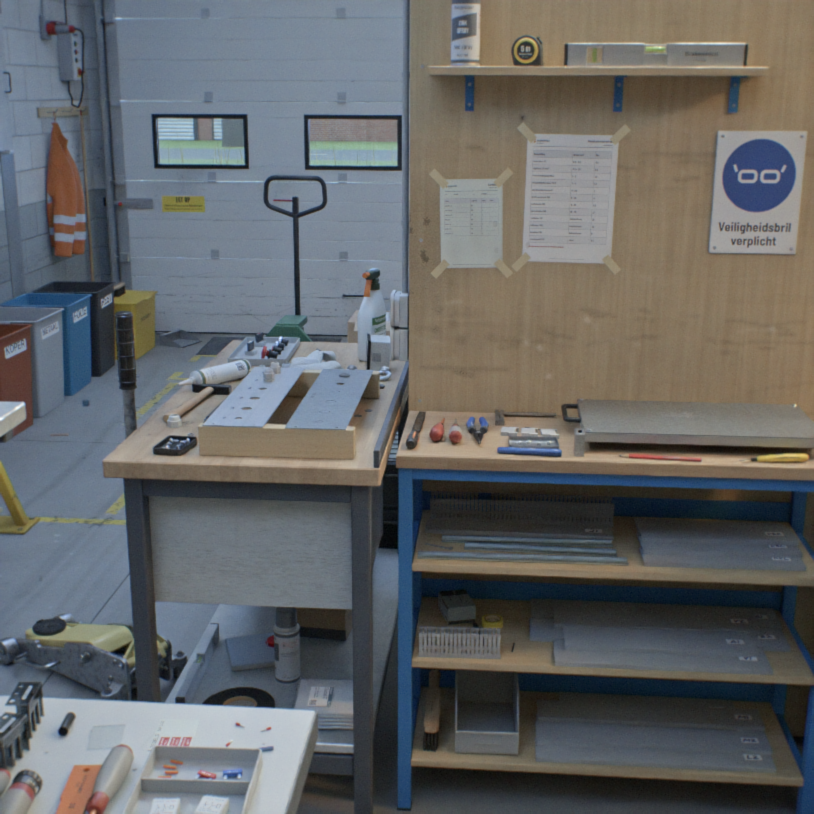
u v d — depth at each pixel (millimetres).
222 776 1316
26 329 5716
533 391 2817
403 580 2580
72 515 4630
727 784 2847
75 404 6262
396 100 7545
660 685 2974
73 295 6628
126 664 3131
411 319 2794
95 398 6385
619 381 2791
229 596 2595
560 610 2835
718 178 2639
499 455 2488
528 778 2870
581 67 2508
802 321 2715
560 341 2777
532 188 2684
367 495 2442
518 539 2703
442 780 2860
